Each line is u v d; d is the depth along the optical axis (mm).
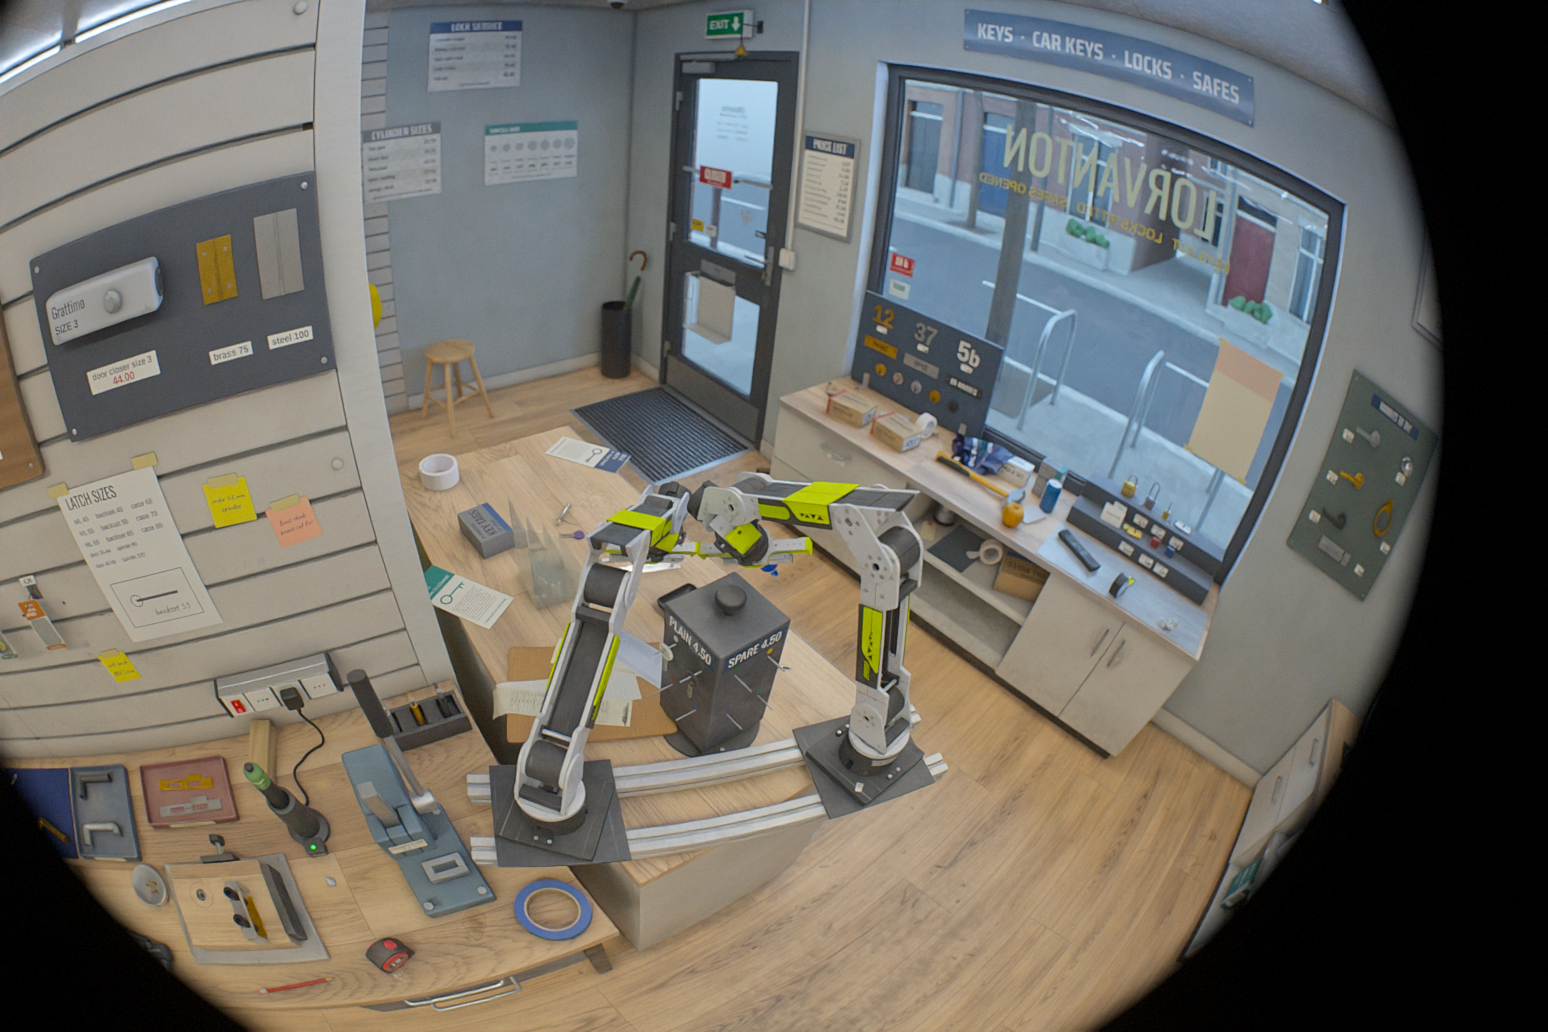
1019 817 1360
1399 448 597
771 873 1186
